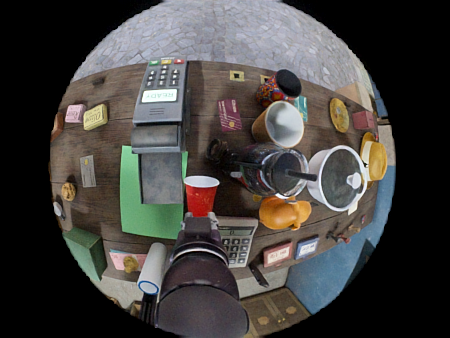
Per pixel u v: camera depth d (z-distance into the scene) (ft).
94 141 1.055
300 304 3.532
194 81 1.210
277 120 1.266
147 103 0.738
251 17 4.108
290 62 4.498
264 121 0.982
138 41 3.407
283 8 4.399
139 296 3.808
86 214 1.055
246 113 1.316
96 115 0.966
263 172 0.621
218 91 1.257
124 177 1.107
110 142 1.094
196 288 0.300
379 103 1.730
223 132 1.285
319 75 4.796
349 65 5.374
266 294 4.669
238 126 1.304
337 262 2.753
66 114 0.874
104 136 1.077
